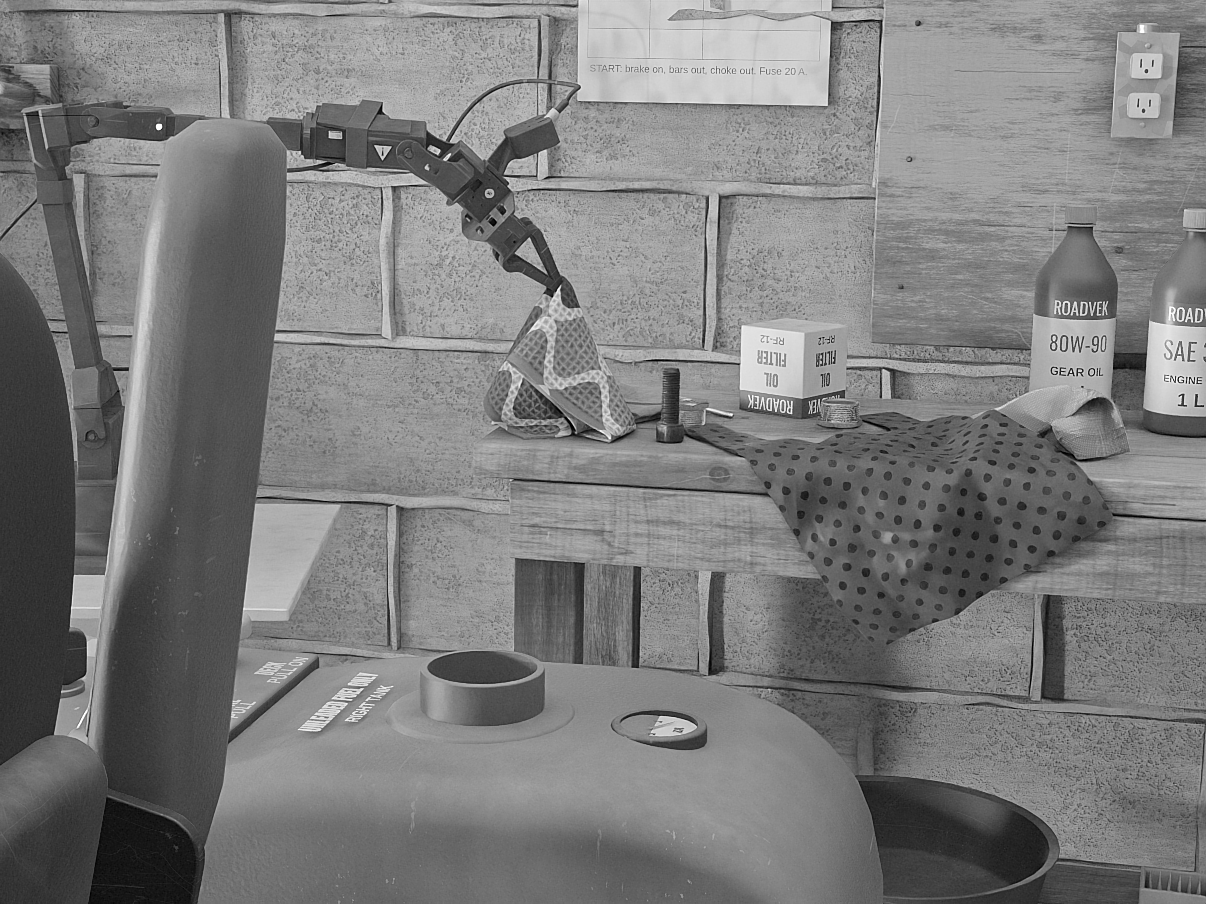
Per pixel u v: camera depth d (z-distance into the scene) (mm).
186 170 823
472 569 2542
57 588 792
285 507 2238
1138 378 2321
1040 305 2143
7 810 661
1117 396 2336
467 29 2412
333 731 1065
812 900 973
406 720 1068
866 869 1100
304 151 1956
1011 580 1920
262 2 2461
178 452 845
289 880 1001
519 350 2024
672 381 2018
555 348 2026
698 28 2350
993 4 2228
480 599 2548
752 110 2361
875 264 2309
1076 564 1904
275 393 2551
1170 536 1881
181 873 864
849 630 2455
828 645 2464
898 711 2461
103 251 2564
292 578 1941
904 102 2268
